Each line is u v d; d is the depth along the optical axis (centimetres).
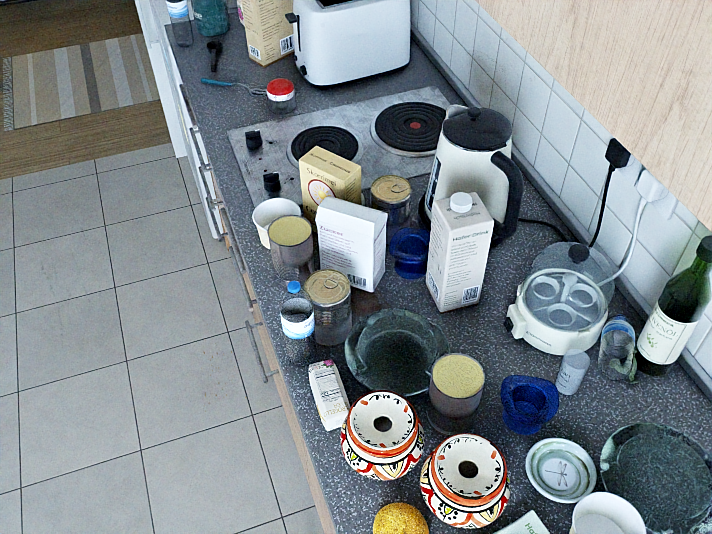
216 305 233.8
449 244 103.1
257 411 205.7
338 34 152.0
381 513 89.8
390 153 144.6
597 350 110.4
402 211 121.3
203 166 182.0
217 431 201.3
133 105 314.6
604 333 106.2
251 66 169.3
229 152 146.2
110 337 225.1
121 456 196.3
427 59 170.6
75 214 265.6
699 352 105.6
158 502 186.9
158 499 187.5
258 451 196.8
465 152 112.8
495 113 117.2
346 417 95.9
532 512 90.3
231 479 191.2
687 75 50.1
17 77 331.4
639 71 54.8
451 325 114.1
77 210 267.1
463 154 113.1
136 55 343.9
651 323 101.0
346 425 94.2
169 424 203.1
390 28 156.5
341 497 94.2
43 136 299.8
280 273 117.8
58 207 268.4
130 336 225.3
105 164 286.2
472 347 111.0
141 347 222.2
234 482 190.5
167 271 244.7
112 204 269.2
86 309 233.3
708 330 102.3
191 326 227.8
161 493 188.6
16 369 217.0
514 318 109.2
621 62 56.6
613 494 87.9
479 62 149.2
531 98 132.8
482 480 86.5
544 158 134.0
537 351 110.4
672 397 104.3
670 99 52.4
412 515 89.0
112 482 191.0
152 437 200.2
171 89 255.1
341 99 159.2
